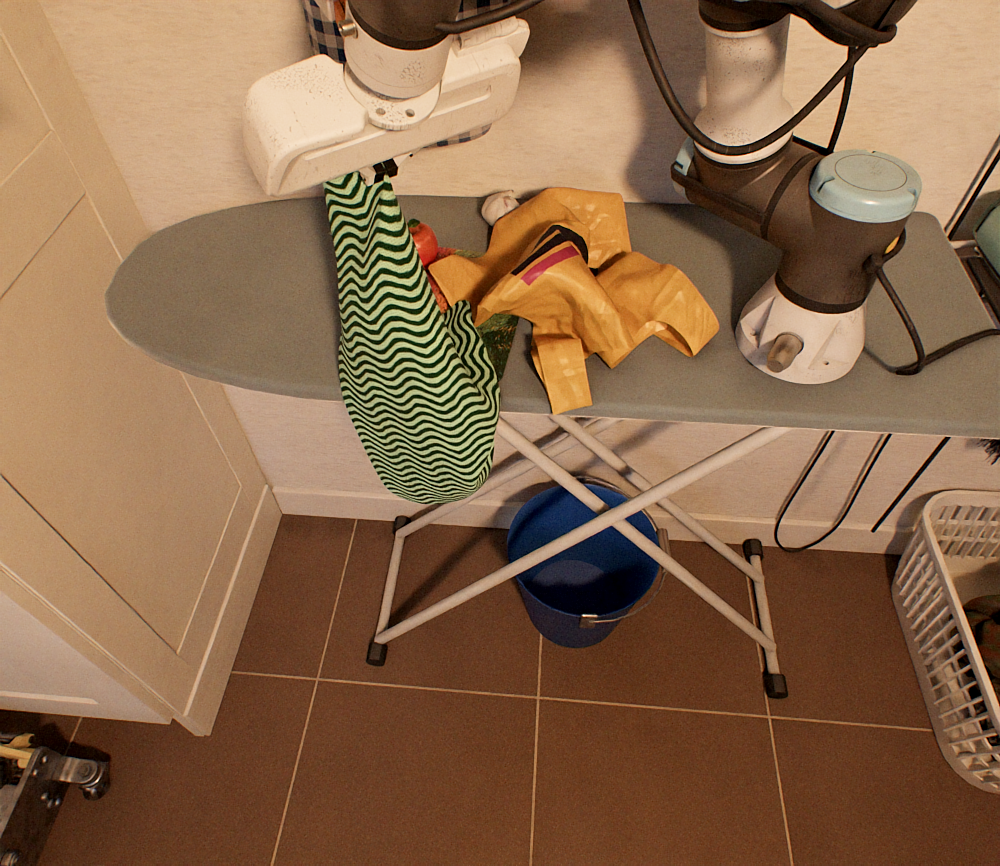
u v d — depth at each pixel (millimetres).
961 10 745
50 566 888
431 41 390
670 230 907
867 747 1321
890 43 776
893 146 866
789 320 700
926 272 843
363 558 1599
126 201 1003
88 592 967
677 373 745
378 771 1312
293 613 1517
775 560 1575
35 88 816
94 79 891
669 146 892
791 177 642
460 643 1467
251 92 435
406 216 938
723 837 1233
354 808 1274
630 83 835
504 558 1592
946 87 807
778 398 720
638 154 904
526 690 1402
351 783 1300
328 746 1342
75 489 937
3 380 801
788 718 1360
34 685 1138
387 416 717
